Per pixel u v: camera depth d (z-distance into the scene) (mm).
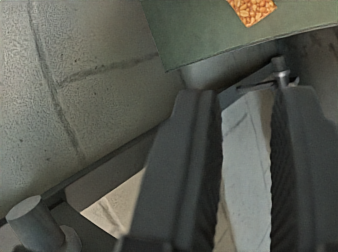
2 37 209
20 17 225
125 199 331
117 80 338
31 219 92
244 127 615
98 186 269
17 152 224
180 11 278
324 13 166
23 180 226
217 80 535
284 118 51
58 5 266
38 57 249
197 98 59
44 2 249
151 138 338
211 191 58
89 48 305
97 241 141
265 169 711
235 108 586
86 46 301
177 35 298
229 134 554
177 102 61
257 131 678
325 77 839
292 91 55
